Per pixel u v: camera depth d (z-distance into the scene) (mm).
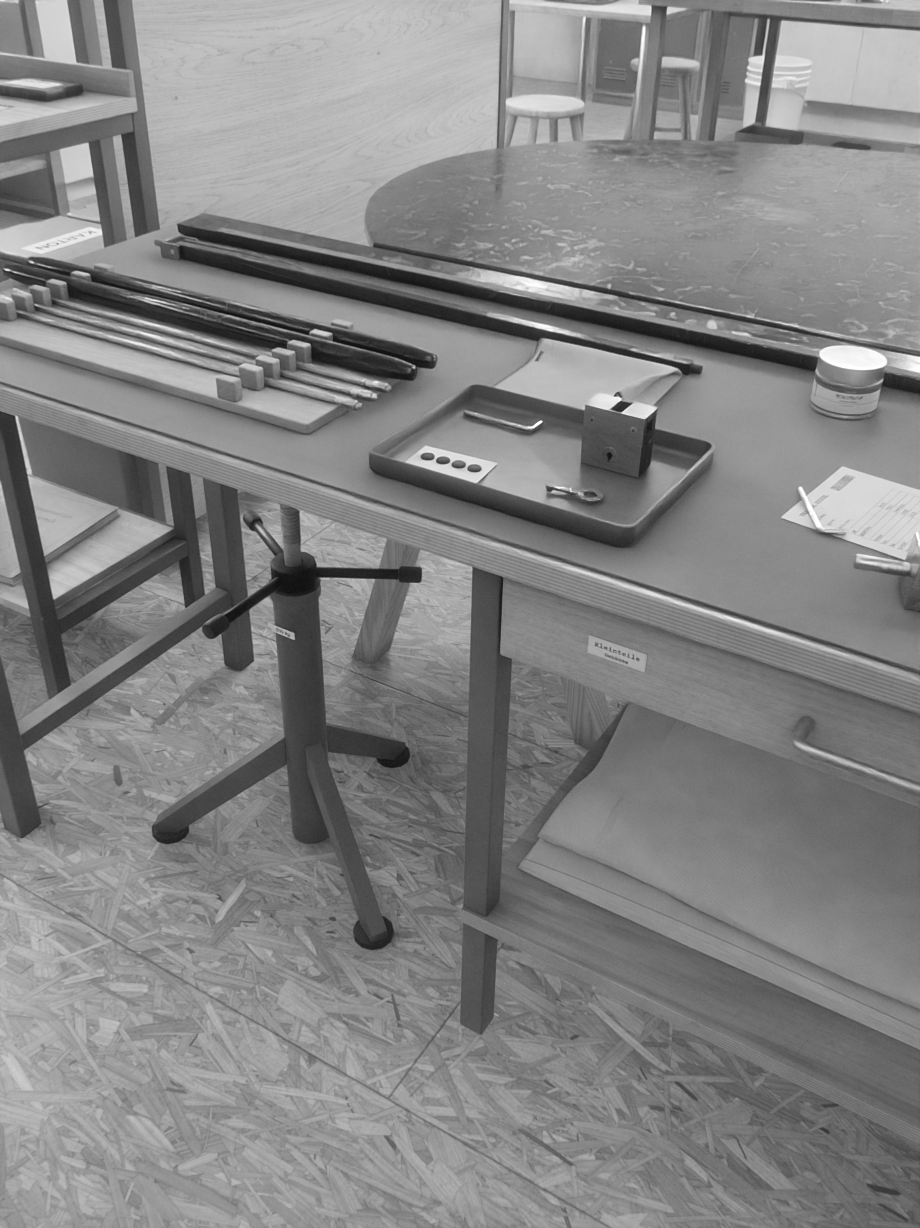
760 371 1267
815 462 1084
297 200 2417
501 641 1025
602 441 1047
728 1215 1291
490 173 2021
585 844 1278
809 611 876
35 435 2510
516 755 1929
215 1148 1349
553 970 1566
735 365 1280
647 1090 1418
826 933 1180
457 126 2840
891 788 883
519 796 1847
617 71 6454
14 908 1644
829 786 1354
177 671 2110
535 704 2043
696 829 1276
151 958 1574
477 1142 1359
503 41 2889
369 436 1119
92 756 1914
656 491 1026
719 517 995
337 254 1529
